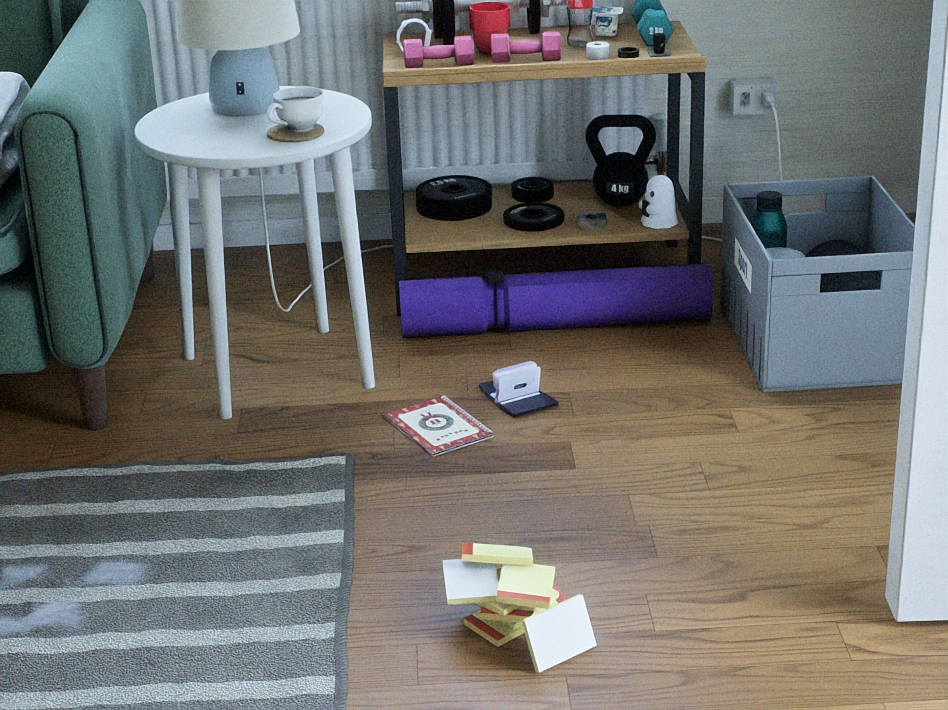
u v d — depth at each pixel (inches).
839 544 102.72
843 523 104.88
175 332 134.37
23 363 115.31
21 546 105.38
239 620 97.02
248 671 92.63
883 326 119.58
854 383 121.41
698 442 114.93
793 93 147.19
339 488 110.31
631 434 116.31
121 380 126.86
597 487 109.96
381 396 122.90
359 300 121.15
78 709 90.19
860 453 112.75
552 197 141.29
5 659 94.49
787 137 148.89
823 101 147.62
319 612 97.56
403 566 102.26
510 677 91.85
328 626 96.35
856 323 119.35
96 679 92.43
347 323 134.74
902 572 92.96
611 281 130.07
